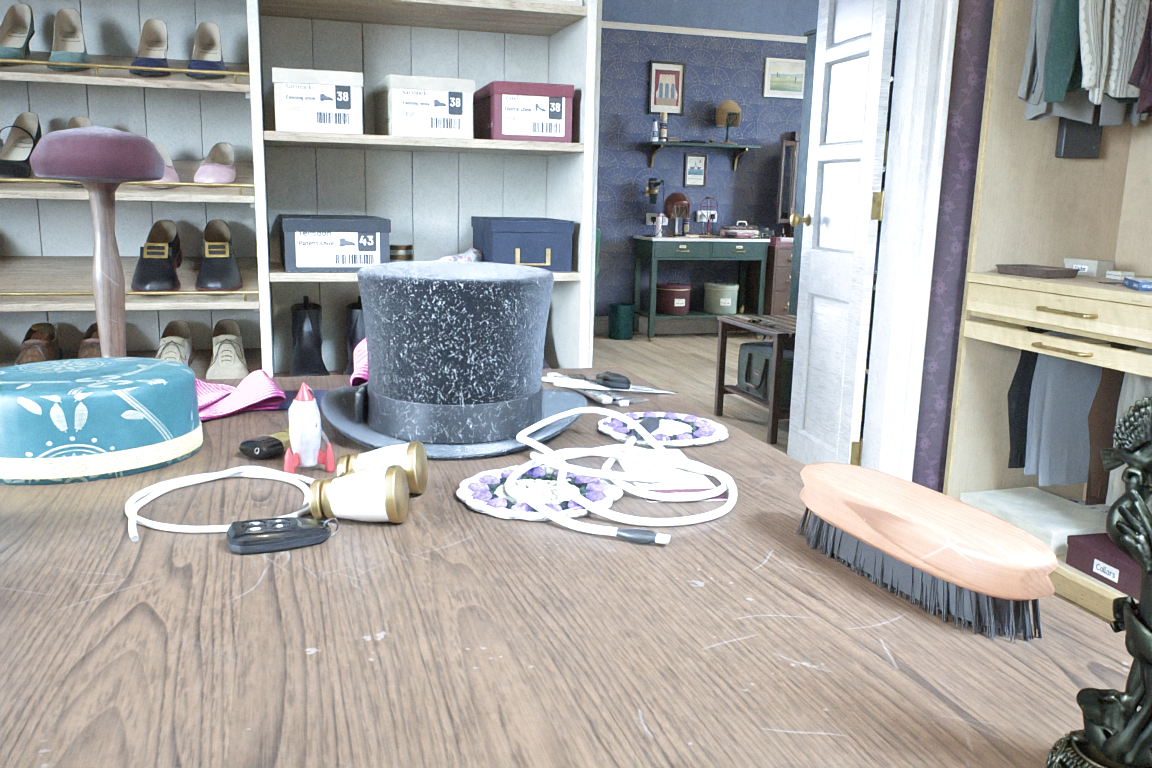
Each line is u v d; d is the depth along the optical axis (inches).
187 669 17.29
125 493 27.00
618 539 24.33
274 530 23.01
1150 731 13.69
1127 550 13.77
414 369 32.31
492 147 88.94
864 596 21.20
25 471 27.39
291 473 28.76
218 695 16.44
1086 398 118.69
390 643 18.47
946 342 125.10
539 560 22.82
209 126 93.72
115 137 35.38
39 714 15.72
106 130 35.82
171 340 90.33
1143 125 122.38
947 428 127.89
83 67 80.69
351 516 24.75
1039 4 109.87
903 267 120.59
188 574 21.50
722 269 315.53
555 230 92.45
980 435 126.72
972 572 19.37
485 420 32.83
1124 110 116.12
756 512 26.68
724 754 15.06
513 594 20.85
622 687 17.03
